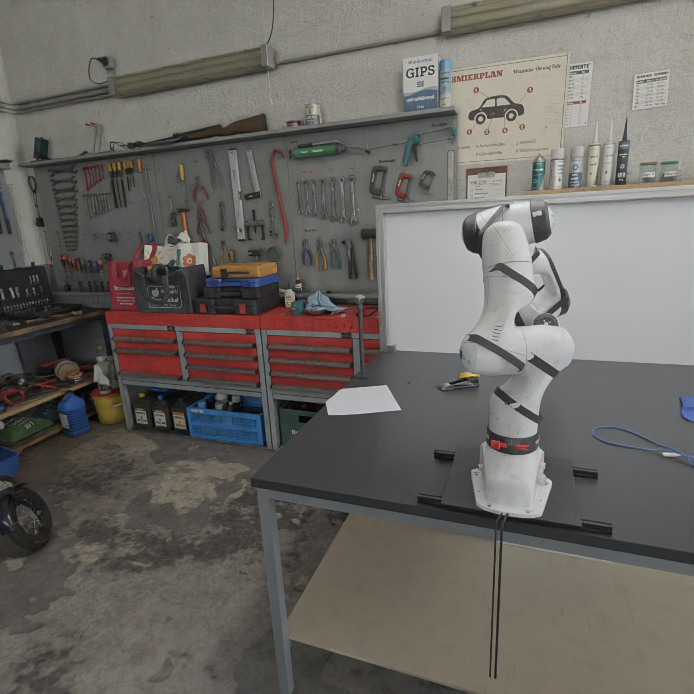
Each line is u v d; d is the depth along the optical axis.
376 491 1.188
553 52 2.388
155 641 1.738
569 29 2.339
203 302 3.025
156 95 3.253
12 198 3.735
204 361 3.149
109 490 2.766
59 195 3.759
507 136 2.557
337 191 2.944
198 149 3.211
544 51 2.401
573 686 1.259
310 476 1.274
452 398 1.755
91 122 3.387
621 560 0.988
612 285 1.994
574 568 1.668
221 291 3.030
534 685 1.267
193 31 3.031
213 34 2.990
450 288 2.239
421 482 1.217
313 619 1.515
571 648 1.368
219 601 1.906
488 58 2.496
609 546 0.980
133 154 3.373
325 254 3.085
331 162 2.909
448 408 1.667
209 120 3.157
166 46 3.126
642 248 1.920
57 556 2.222
